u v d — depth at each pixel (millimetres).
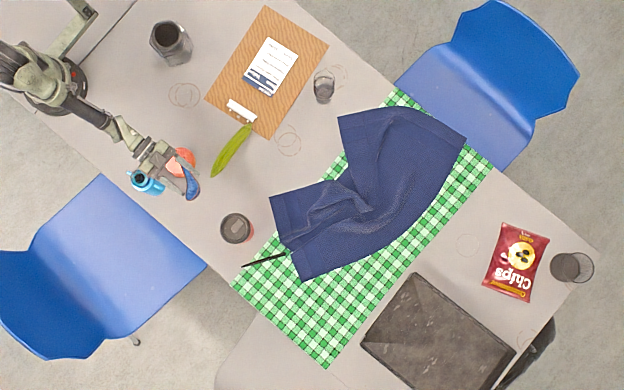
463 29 2032
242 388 2048
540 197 2564
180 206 1835
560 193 2565
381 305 1803
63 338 1887
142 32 1889
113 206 2109
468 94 2151
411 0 2651
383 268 1813
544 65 1899
